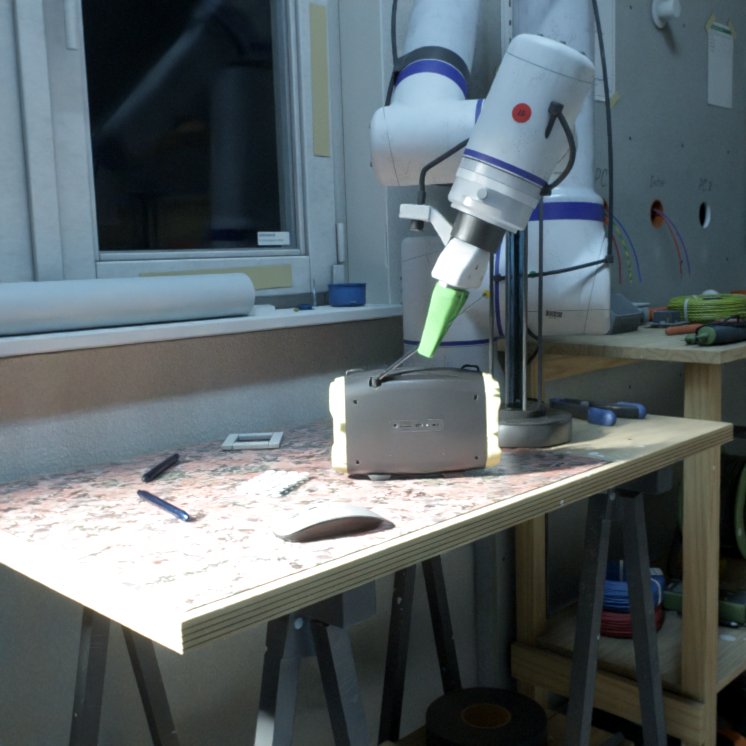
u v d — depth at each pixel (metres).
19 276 1.238
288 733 0.881
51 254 1.252
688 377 1.517
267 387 1.454
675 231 2.265
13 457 1.165
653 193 2.173
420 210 1.023
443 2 1.247
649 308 2.196
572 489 1.054
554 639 1.801
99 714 1.134
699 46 2.292
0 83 1.203
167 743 1.246
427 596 1.660
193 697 1.391
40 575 0.845
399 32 1.615
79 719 1.121
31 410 1.178
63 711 1.238
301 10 1.558
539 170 0.969
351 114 1.656
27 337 1.125
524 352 1.255
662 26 2.140
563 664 1.742
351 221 1.687
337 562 0.797
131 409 1.282
